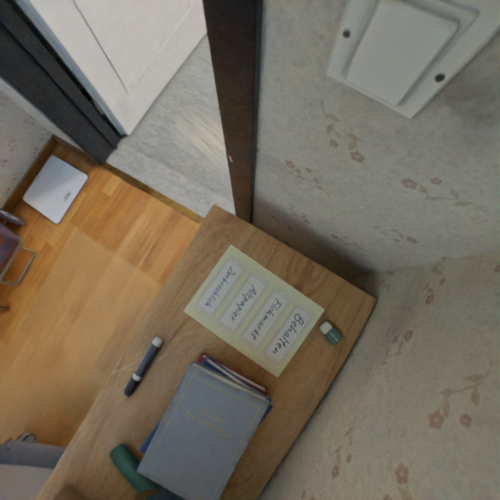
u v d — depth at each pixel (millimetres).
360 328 471
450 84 153
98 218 1306
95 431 463
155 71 1257
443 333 275
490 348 213
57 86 889
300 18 167
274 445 447
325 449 356
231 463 364
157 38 1143
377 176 280
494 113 154
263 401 376
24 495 822
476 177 200
